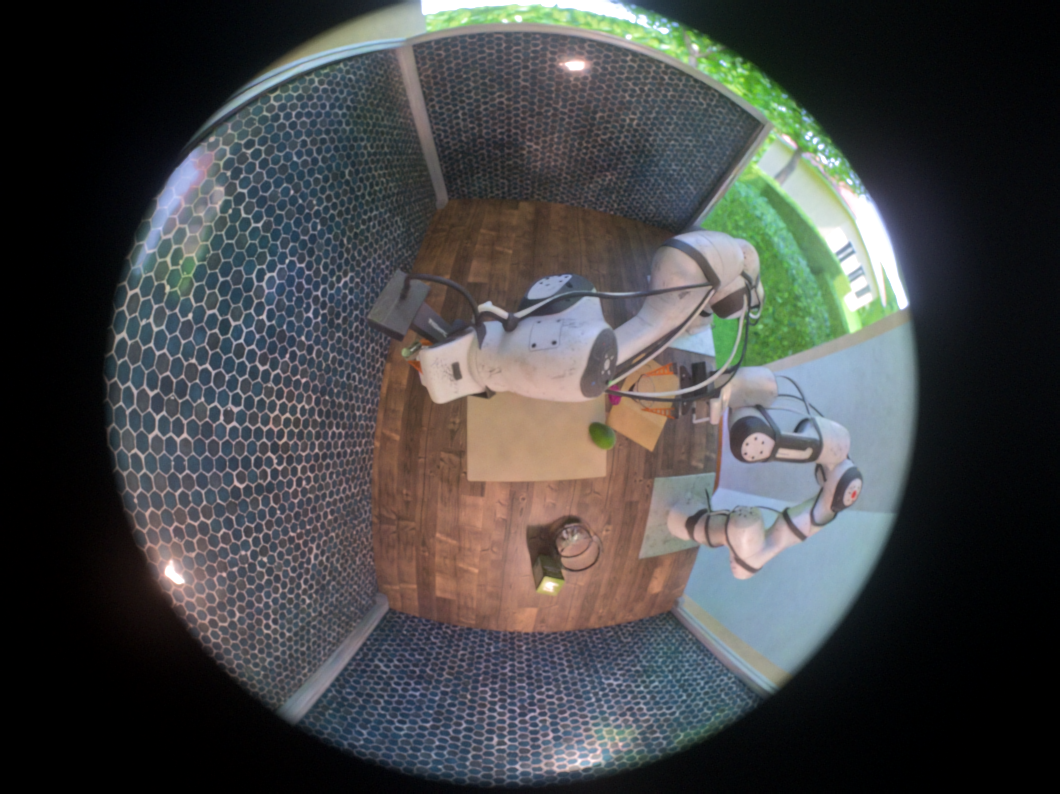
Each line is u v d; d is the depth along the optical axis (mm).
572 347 193
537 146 588
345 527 502
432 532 654
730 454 1375
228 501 158
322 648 197
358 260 495
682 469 685
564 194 830
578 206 889
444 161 667
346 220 392
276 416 307
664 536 632
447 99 356
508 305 787
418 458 698
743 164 288
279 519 273
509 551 645
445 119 450
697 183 531
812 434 198
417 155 554
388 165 440
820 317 842
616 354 220
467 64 204
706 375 322
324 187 273
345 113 172
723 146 282
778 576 364
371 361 661
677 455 695
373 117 256
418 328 245
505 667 375
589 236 852
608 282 809
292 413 353
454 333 264
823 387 528
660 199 707
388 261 643
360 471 617
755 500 960
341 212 363
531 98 363
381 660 292
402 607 585
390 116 306
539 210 880
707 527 454
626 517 661
